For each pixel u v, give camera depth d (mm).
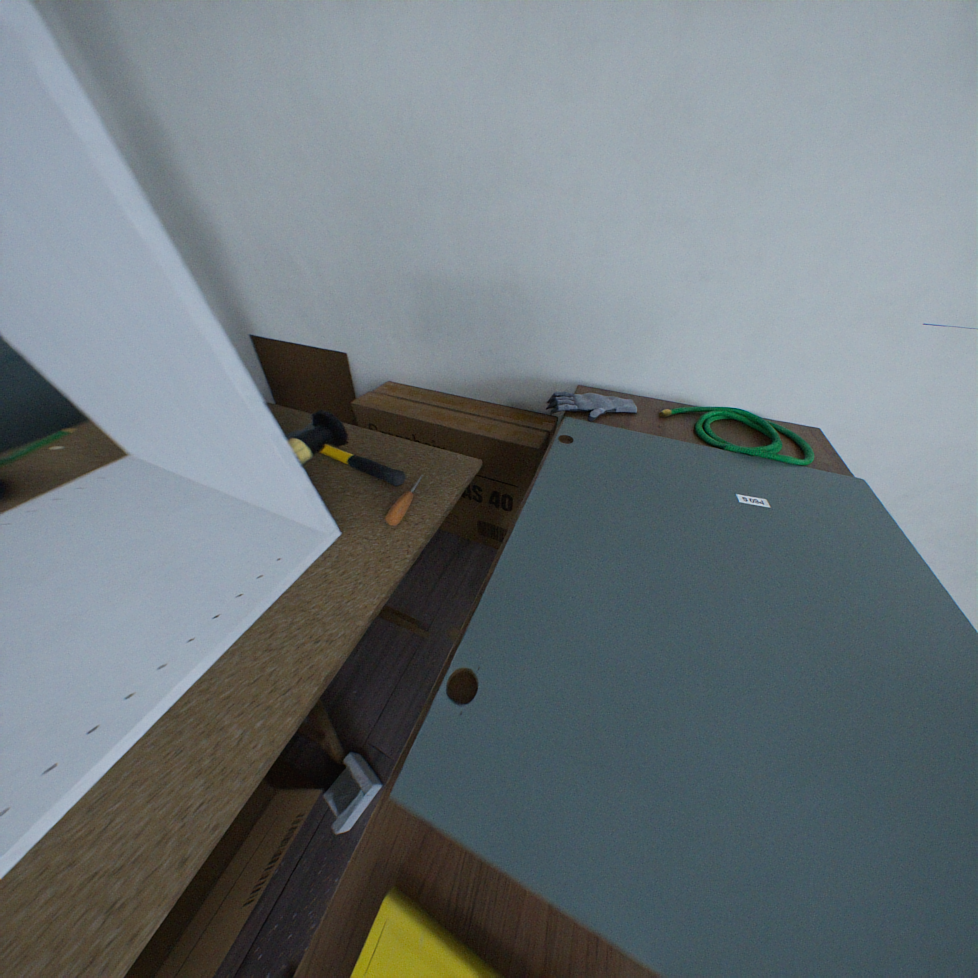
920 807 257
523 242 779
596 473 572
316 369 1364
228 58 765
